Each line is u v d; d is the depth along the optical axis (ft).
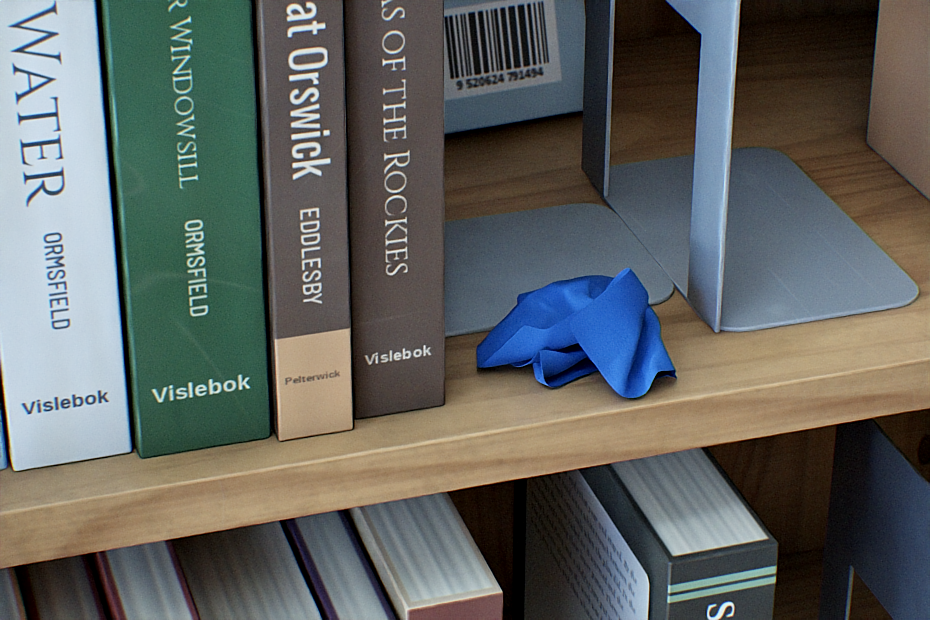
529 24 2.854
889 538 2.985
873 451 2.993
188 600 2.427
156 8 2.031
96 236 2.131
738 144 2.862
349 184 2.179
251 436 2.267
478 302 2.504
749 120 2.924
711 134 2.378
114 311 2.173
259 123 2.126
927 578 2.896
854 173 2.792
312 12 2.066
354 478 2.265
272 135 2.111
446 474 2.296
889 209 2.710
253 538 2.582
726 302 2.505
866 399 2.413
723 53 2.317
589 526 2.734
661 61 3.085
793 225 2.662
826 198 2.722
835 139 2.876
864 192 2.748
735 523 2.551
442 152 2.192
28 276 2.129
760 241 2.628
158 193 2.115
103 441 2.235
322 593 2.481
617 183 2.756
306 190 2.148
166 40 2.047
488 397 2.344
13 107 2.048
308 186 2.146
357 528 2.587
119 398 2.218
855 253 2.603
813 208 2.700
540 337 2.338
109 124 2.096
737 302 2.505
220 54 2.069
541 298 2.406
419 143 2.180
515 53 2.854
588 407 2.328
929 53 2.670
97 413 2.218
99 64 2.054
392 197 2.198
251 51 2.077
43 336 2.162
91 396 2.208
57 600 2.464
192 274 2.164
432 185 2.205
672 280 2.548
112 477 2.216
